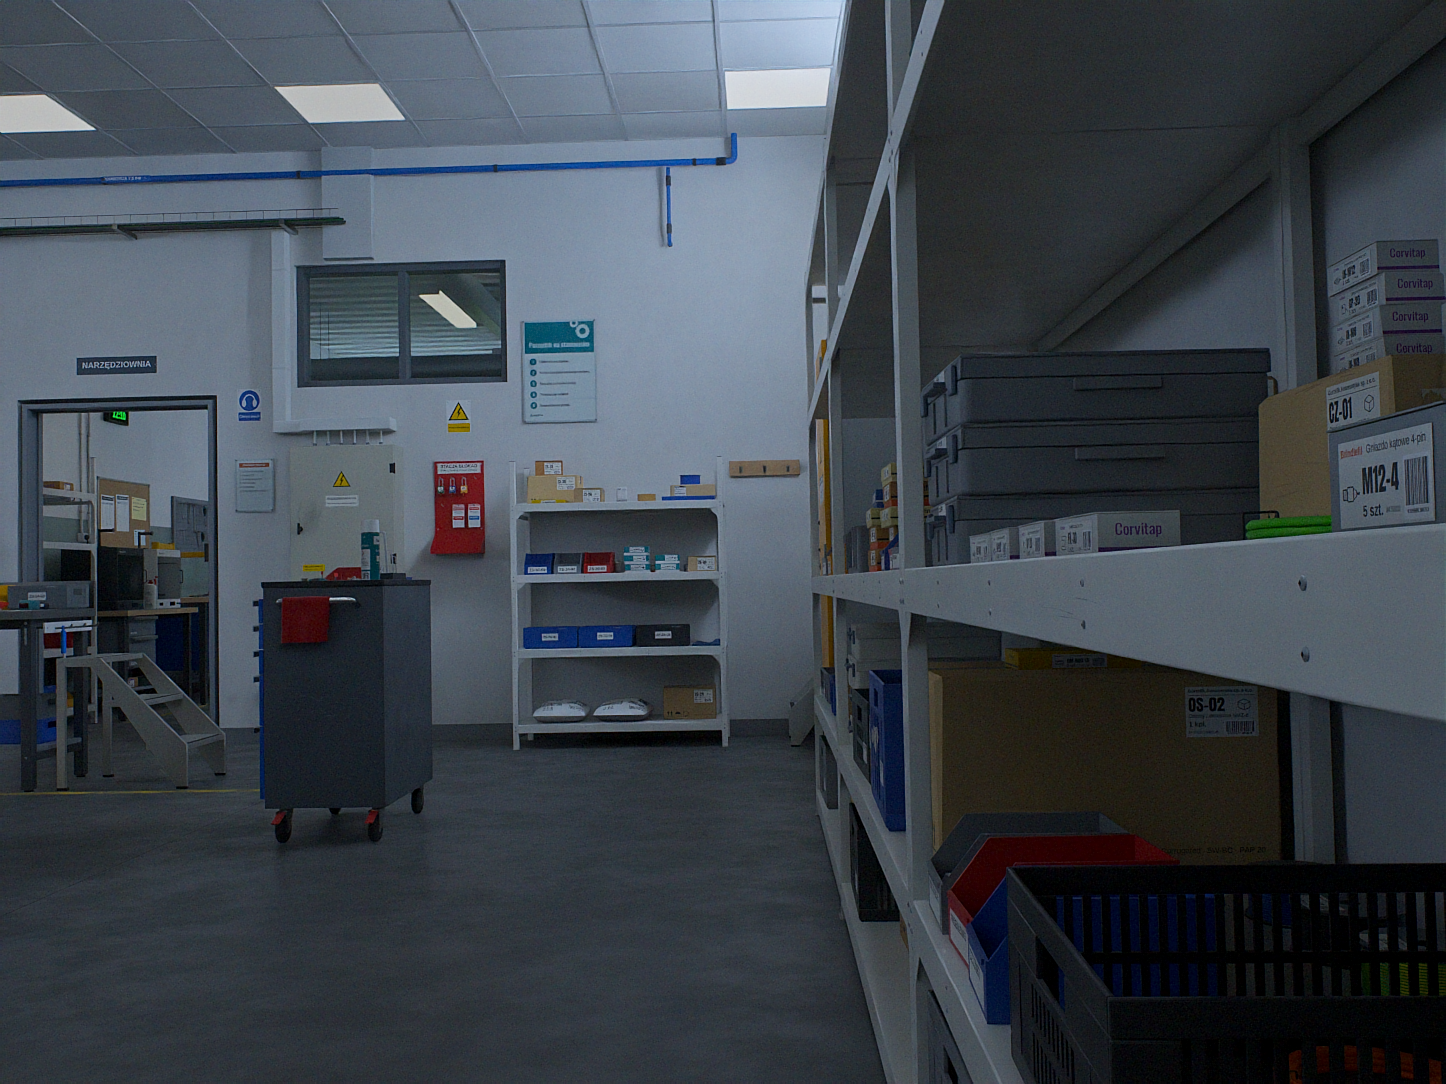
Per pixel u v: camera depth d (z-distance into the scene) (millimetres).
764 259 8024
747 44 6674
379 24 6347
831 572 4122
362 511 7834
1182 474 1527
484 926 3603
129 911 3855
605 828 5014
